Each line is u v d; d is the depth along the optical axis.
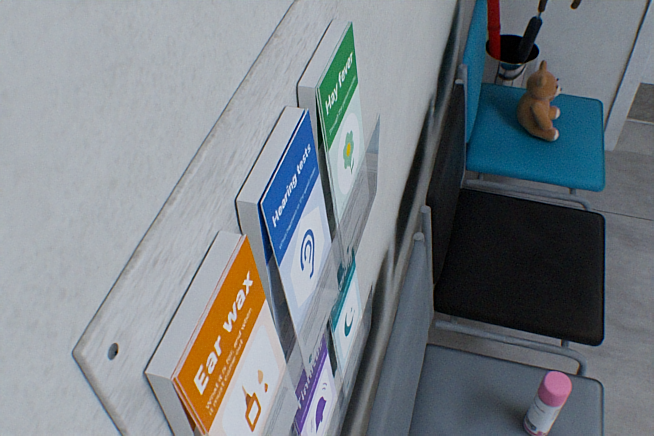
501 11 2.372
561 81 2.509
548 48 2.425
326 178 0.576
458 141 1.590
